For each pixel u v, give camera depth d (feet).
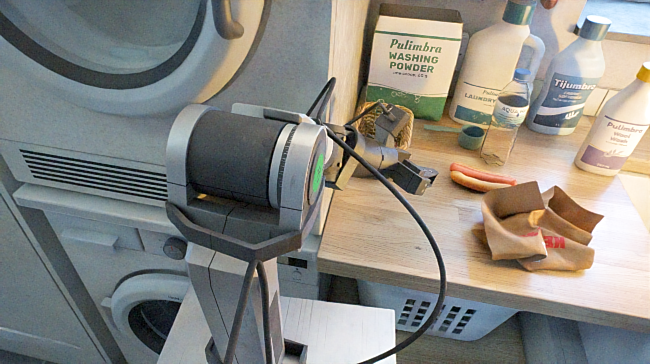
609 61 3.233
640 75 2.492
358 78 3.244
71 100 1.880
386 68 3.111
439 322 3.299
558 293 2.131
